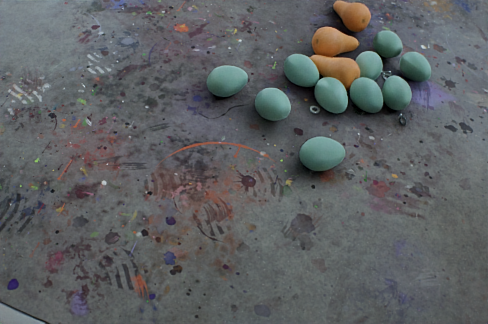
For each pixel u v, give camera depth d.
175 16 1.140
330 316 0.726
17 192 0.790
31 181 0.807
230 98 0.990
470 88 1.119
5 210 0.766
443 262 0.809
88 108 0.926
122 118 0.921
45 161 0.837
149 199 0.817
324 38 1.061
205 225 0.800
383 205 0.870
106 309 0.689
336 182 0.889
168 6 1.162
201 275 0.744
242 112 0.969
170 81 0.999
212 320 0.701
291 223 0.823
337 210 0.851
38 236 0.746
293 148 0.927
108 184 0.825
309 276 0.765
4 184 0.796
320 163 0.861
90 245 0.750
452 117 1.044
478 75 1.158
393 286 0.770
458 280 0.790
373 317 0.733
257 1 1.221
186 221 0.800
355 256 0.797
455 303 0.762
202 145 0.904
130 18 1.116
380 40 1.107
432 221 0.861
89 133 0.888
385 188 0.895
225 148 0.907
